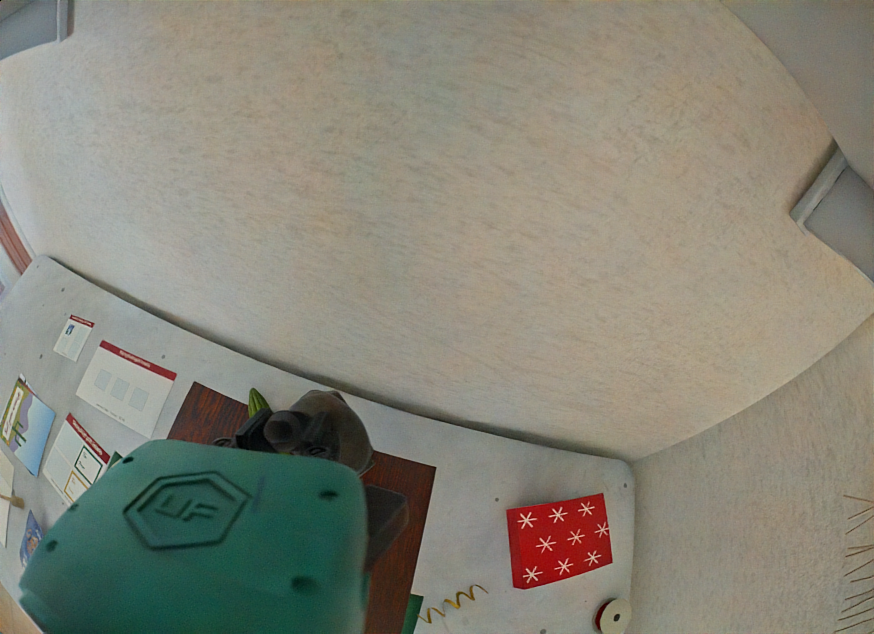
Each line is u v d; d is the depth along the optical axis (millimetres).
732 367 305
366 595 80
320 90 173
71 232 335
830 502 155
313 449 140
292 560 59
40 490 191
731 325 256
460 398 471
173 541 51
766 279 203
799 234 158
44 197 267
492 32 133
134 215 285
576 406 434
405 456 453
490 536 412
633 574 442
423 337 368
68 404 296
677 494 445
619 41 119
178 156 218
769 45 64
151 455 84
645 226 207
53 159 205
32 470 196
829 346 227
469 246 258
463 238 253
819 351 240
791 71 66
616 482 508
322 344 425
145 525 51
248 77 164
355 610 61
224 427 394
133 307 435
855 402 168
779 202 149
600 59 131
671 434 471
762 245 182
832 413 204
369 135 197
